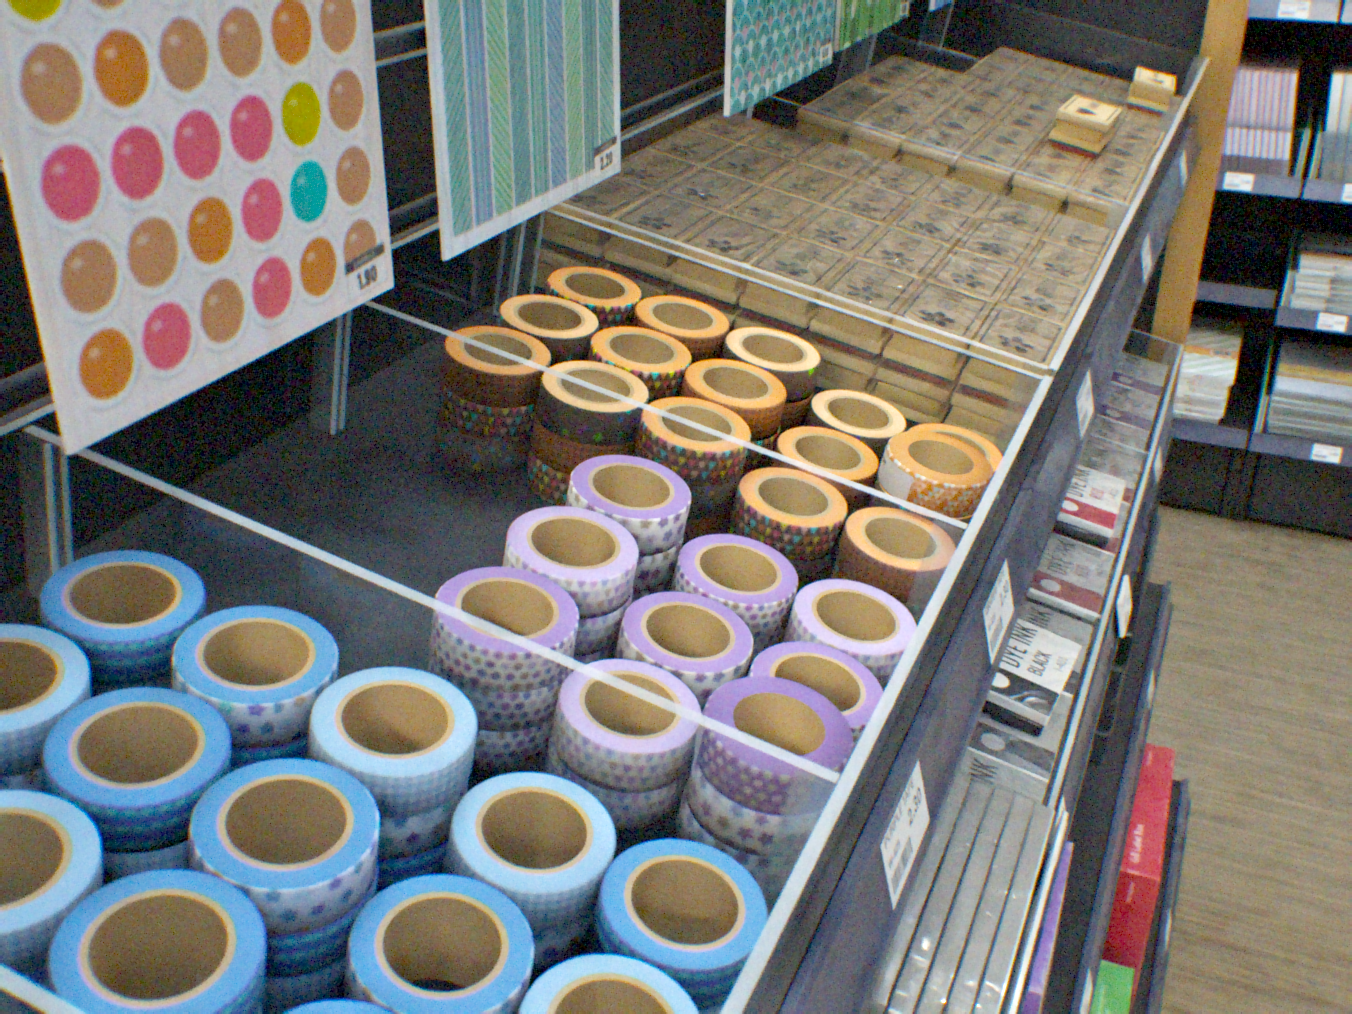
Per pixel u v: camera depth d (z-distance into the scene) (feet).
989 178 3.019
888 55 4.322
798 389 1.941
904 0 3.125
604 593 1.421
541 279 2.323
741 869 1.172
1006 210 2.673
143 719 1.142
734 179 2.524
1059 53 4.545
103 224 1.037
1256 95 7.766
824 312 2.145
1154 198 3.532
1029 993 2.813
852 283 2.188
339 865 1.031
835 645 1.473
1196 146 4.439
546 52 1.609
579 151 1.733
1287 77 7.679
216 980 0.929
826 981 1.227
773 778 1.208
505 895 1.112
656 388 1.850
